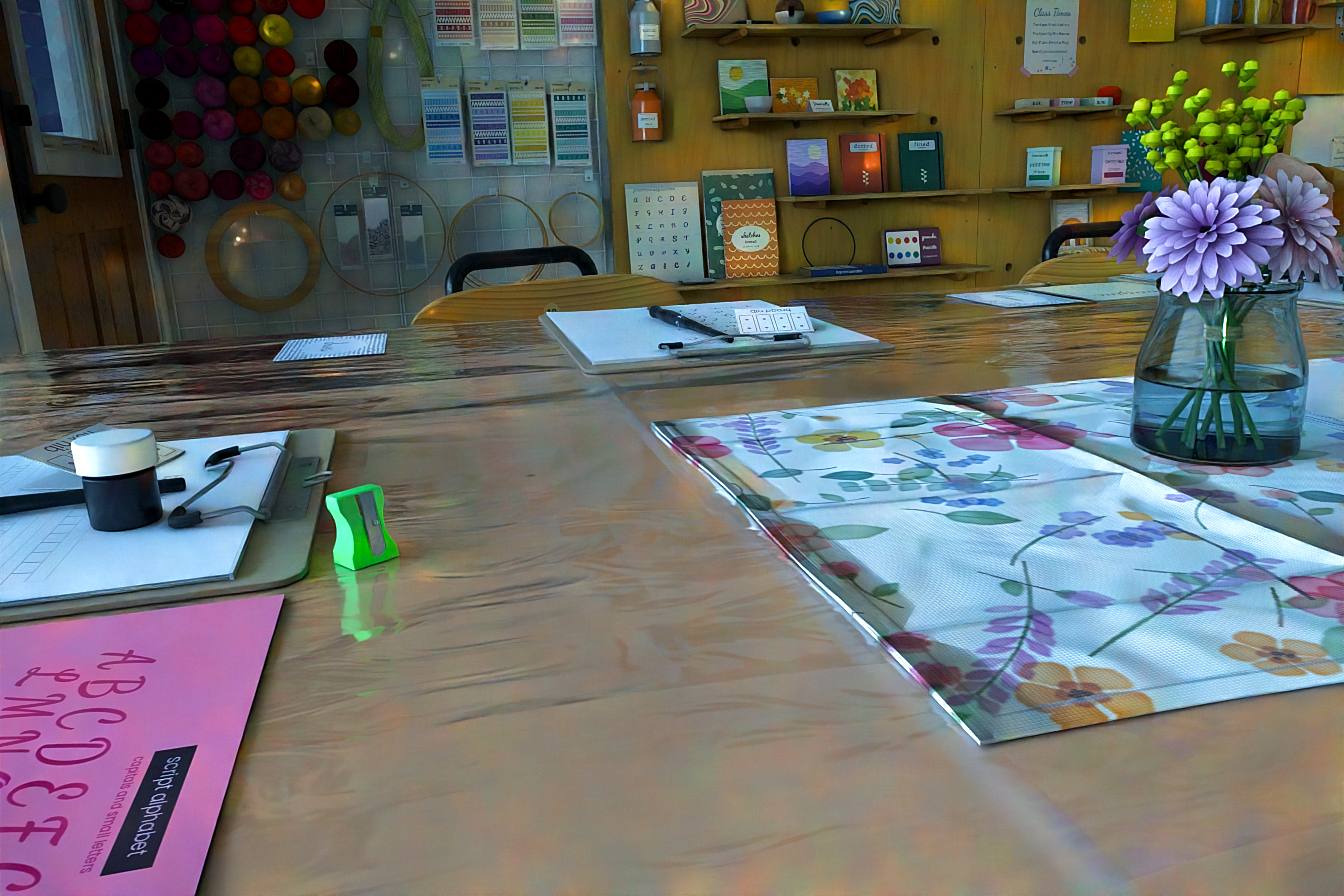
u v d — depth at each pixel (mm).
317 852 215
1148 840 209
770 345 780
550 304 1212
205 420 633
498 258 1215
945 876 201
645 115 2913
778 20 2924
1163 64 3393
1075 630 301
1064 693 265
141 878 207
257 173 2757
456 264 1188
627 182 3042
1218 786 227
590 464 503
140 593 351
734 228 3107
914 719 259
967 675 276
